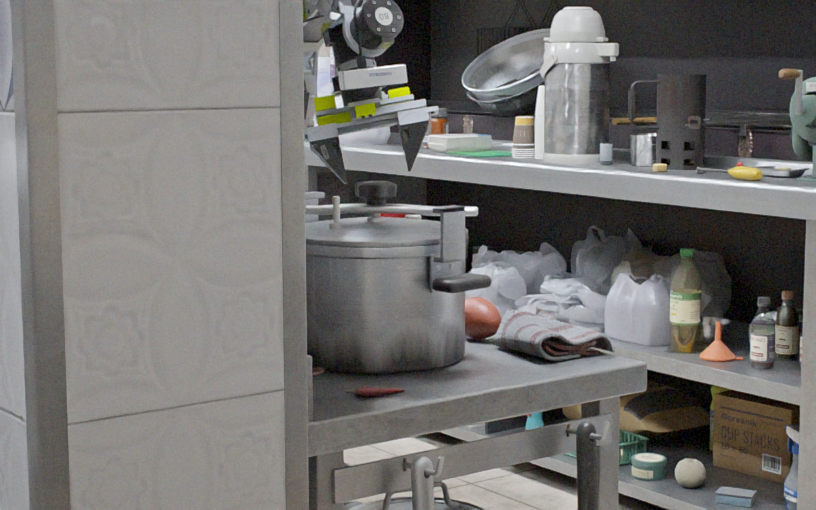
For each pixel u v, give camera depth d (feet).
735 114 12.649
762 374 11.735
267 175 4.916
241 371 4.932
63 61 4.439
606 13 15.274
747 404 13.066
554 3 15.872
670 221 14.689
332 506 5.420
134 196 4.627
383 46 6.490
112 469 4.677
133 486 4.729
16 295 4.579
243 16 4.799
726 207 11.519
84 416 4.600
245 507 4.997
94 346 4.596
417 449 15.221
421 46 17.682
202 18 4.709
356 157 15.676
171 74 4.662
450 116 15.999
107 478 4.670
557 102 13.230
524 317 6.461
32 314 4.467
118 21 4.534
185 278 4.767
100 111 4.528
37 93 4.393
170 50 4.652
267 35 4.861
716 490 12.669
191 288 4.784
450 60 17.472
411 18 17.549
